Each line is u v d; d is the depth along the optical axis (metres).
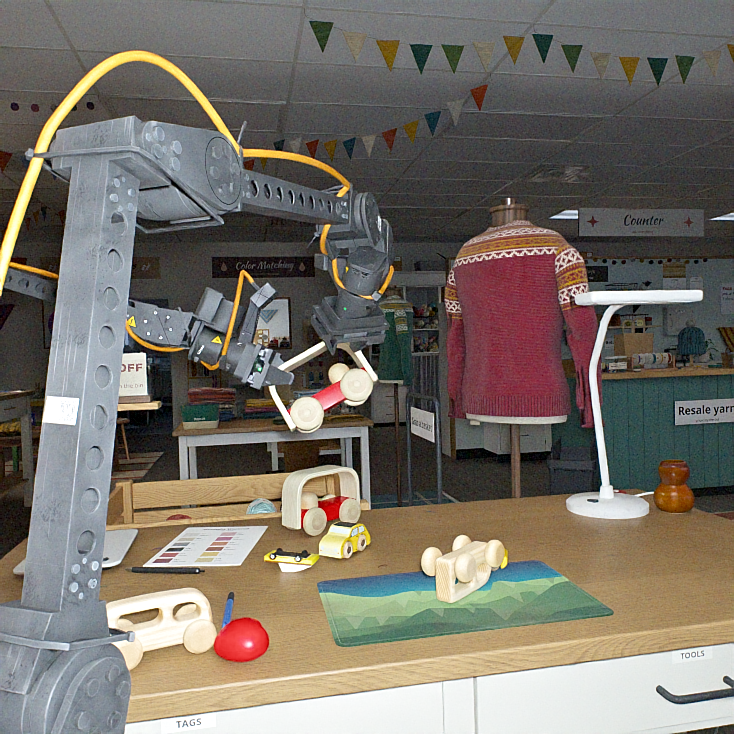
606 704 0.828
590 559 1.074
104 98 4.204
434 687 0.783
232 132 4.944
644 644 0.799
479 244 1.805
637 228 6.913
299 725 0.753
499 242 1.751
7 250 0.437
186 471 3.664
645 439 4.489
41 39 3.428
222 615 0.890
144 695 0.687
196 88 0.538
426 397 2.255
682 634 0.809
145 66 3.782
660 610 0.861
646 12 3.346
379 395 9.465
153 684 0.707
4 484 4.765
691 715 0.852
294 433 3.784
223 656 0.741
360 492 5.127
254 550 1.182
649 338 5.082
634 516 1.323
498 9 3.270
